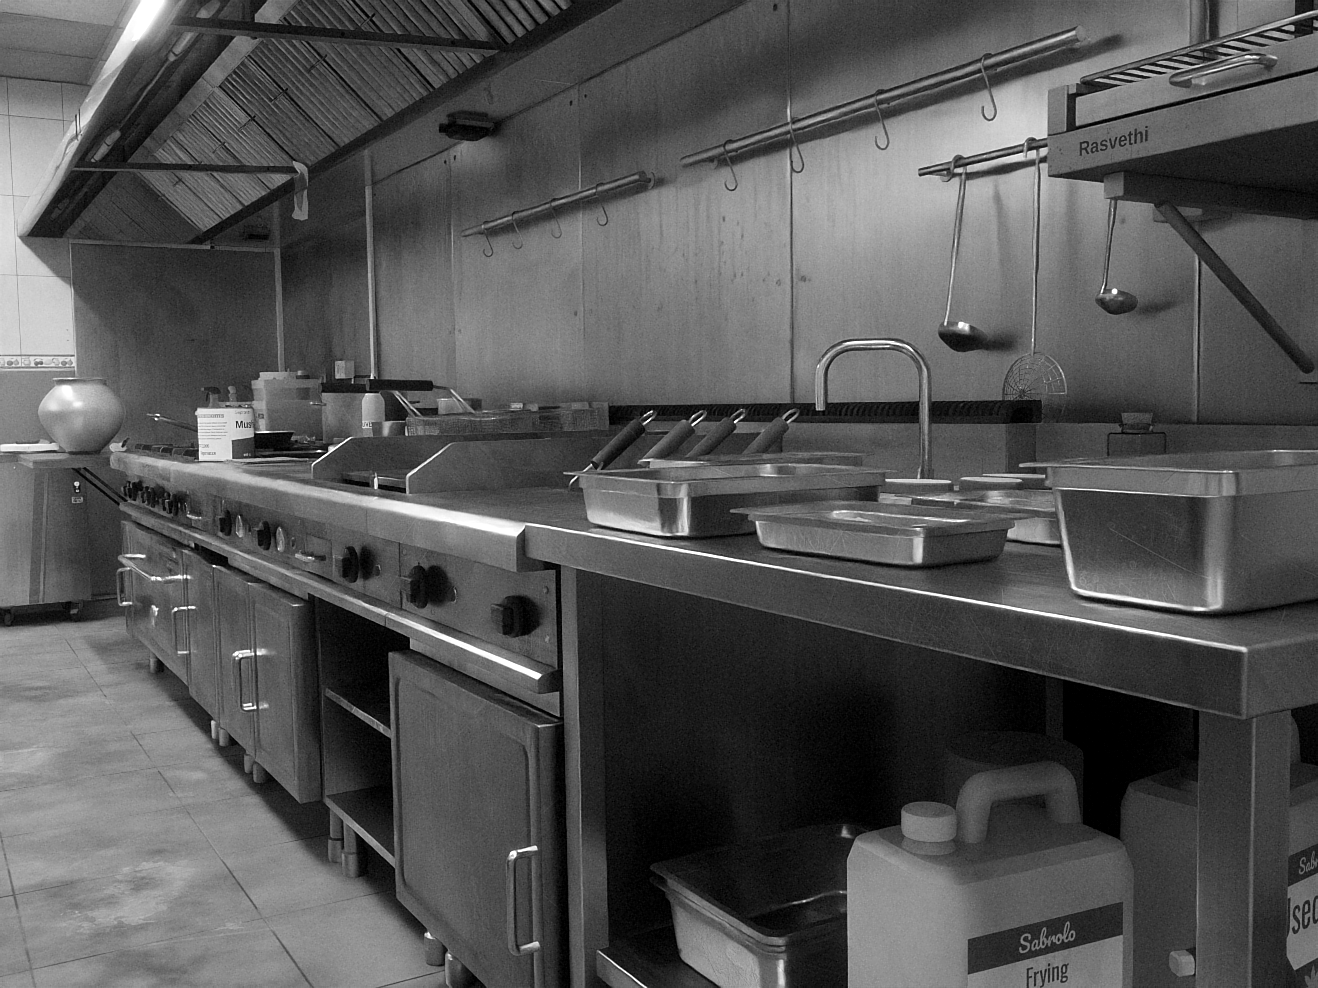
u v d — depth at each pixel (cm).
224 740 371.3
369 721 241.6
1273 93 129.7
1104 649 81.7
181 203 676.6
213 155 576.9
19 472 577.7
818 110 268.0
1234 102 133.5
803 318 276.0
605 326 353.8
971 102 230.0
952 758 175.2
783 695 181.4
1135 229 200.9
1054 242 215.1
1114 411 206.3
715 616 174.6
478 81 359.3
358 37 328.0
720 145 288.8
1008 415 201.9
